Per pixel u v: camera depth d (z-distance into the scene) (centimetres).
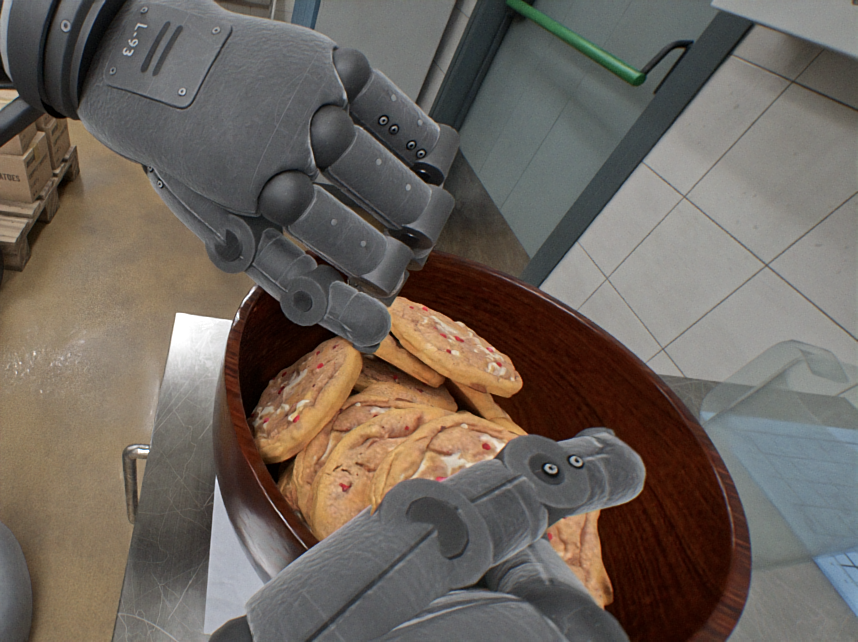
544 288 117.0
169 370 43.8
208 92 15.2
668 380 50.7
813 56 68.1
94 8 15.8
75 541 114.6
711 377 76.3
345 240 15.4
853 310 60.5
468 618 7.9
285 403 29.2
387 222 16.6
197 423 40.2
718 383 51.2
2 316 162.3
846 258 61.8
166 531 33.7
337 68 14.8
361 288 19.0
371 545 9.2
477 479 10.7
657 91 99.3
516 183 150.6
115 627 29.3
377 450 23.1
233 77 15.0
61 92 17.2
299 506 25.8
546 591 8.9
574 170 126.2
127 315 169.5
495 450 21.6
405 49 188.1
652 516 26.9
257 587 31.7
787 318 67.3
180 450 38.2
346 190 15.9
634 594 24.9
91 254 191.0
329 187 234.3
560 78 136.2
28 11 15.4
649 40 108.0
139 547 32.7
